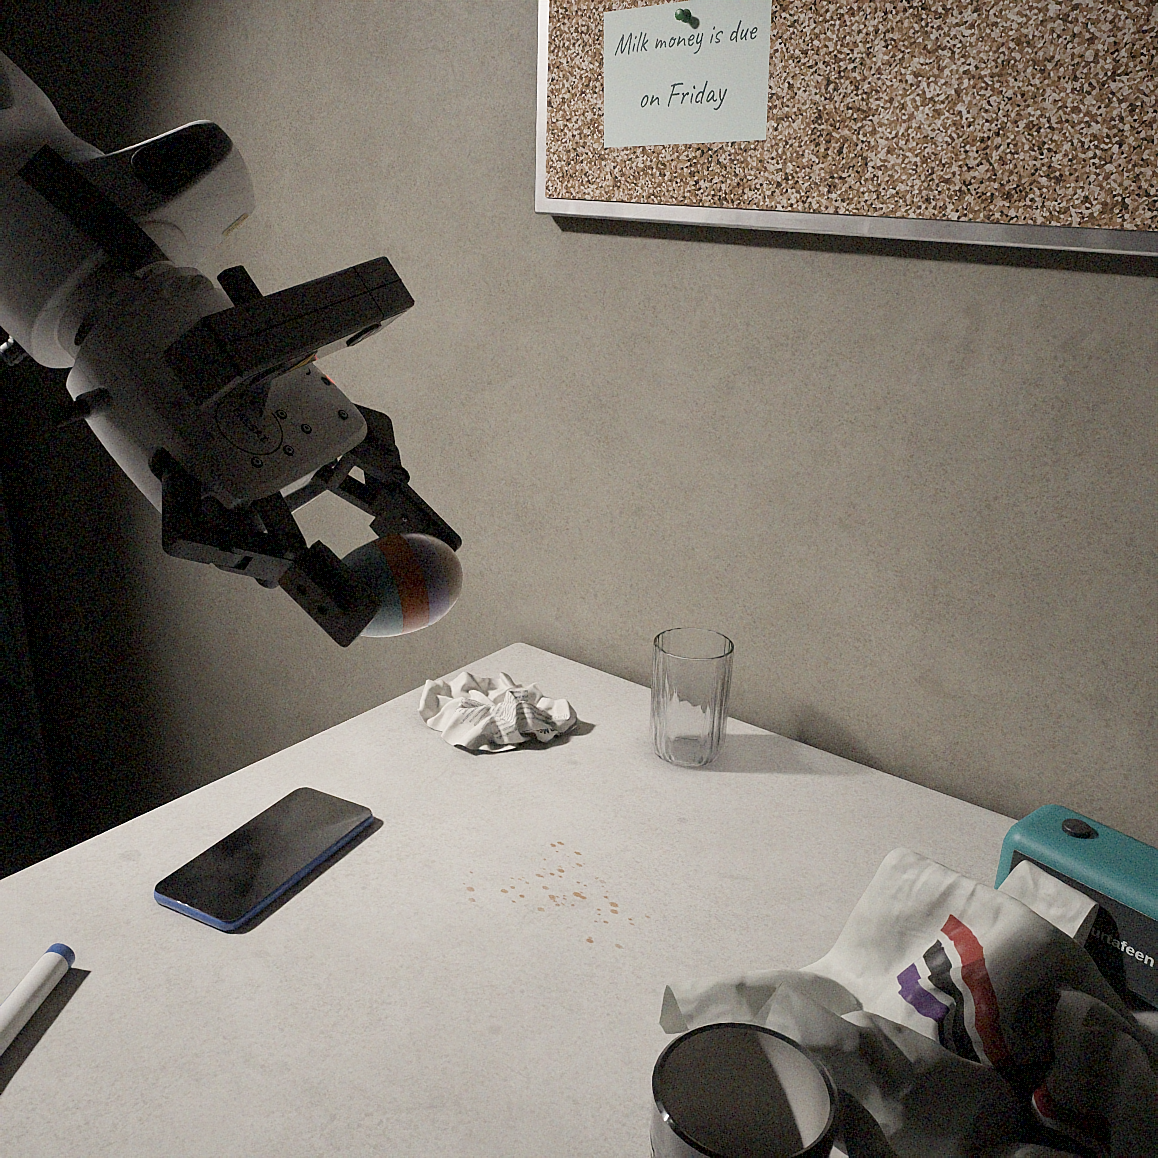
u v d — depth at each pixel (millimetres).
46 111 491
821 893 754
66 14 1353
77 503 1659
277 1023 625
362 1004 641
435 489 1168
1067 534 780
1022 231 727
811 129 795
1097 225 698
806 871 777
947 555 838
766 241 863
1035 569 800
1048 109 698
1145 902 639
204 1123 559
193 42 1221
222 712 1557
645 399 972
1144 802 795
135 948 680
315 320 451
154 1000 639
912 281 801
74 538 1694
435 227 1072
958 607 844
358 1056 604
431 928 707
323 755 907
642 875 767
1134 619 767
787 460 901
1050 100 696
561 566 1086
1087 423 752
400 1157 544
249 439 470
